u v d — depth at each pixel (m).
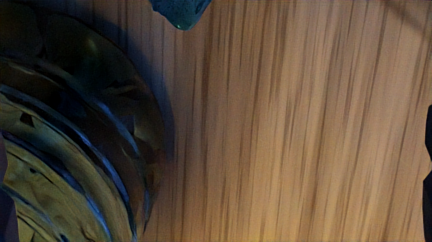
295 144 0.219
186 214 0.236
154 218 0.239
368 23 0.200
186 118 0.221
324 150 0.219
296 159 0.222
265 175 0.226
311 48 0.205
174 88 0.217
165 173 0.230
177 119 0.221
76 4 0.209
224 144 0.223
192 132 0.223
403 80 0.206
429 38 0.199
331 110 0.213
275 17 0.203
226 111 0.218
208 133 0.222
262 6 0.202
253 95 0.214
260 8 0.202
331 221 0.229
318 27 0.202
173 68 0.214
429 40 0.199
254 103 0.215
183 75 0.215
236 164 0.225
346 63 0.206
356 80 0.208
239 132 0.220
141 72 0.216
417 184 0.219
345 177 0.222
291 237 0.234
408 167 0.217
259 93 0.214
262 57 0.209
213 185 0.230
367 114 0.212
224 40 0.208
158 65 0.214
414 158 0.216
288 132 0.218
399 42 0.201
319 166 0.221
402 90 0.207
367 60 0.205
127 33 0.211
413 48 0.201
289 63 0.208
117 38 0.212
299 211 0.230
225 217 0.234
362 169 0.220
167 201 0.235
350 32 0.202
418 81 0.205
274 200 0.229
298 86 0.211
